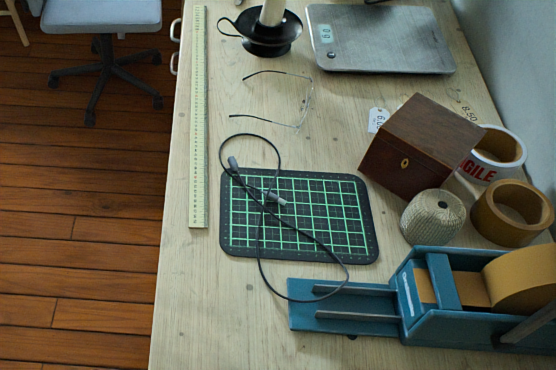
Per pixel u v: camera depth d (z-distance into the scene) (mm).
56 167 1977
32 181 1935
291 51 1015
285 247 743
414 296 622
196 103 919
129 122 2121
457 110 915
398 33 1011
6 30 2491
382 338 665
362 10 1057
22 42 2440
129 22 1764
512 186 760
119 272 1706
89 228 1810
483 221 747
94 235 1793
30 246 1766
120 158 2004
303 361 647
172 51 2398
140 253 1750
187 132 883
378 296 687
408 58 965
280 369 641
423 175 741
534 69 854
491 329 593
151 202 1878
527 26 879
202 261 733
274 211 781
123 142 2055
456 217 691
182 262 732
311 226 765
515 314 610
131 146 2042
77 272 1706
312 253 737
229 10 1097
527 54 874
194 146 857
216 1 1117
